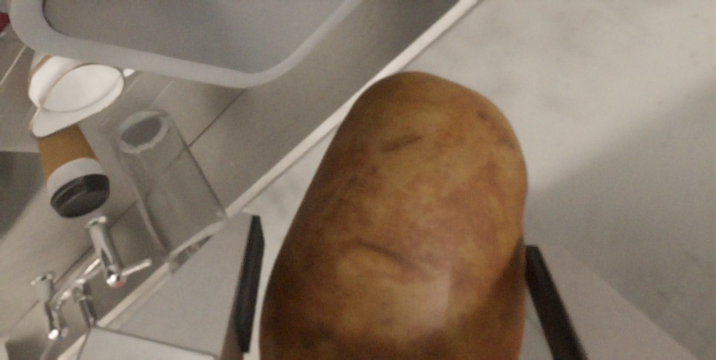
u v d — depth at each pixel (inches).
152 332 4.39
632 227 16.66
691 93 16.23
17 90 21.53
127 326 4.51
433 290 4.20
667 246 16.02
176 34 16.70
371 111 5.28
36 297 38.34
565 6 19.01
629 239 16.66
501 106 19.93
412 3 22.37
